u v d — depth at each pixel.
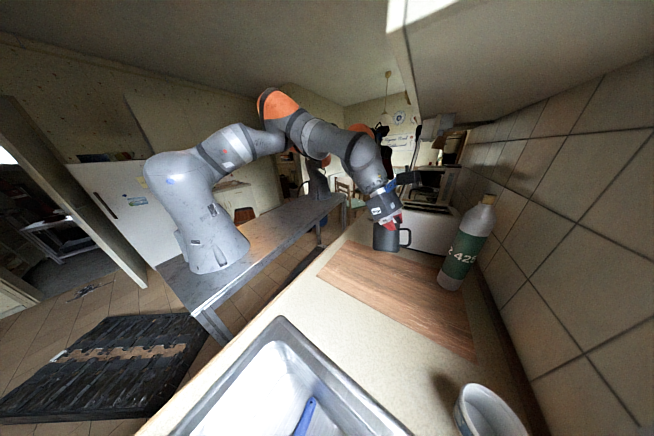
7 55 1.080
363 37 1.447
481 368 0.267
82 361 0.843
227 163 0.488
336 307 0.402
